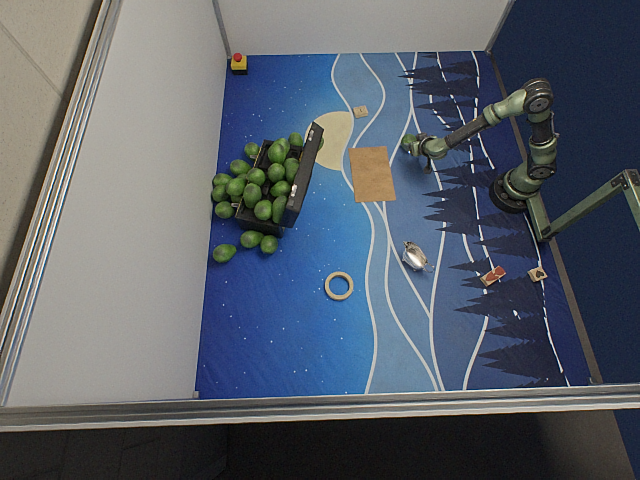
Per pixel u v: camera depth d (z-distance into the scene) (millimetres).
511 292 1254
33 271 468
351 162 1467
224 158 1479
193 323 1130
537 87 953
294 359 1162
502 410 404
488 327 1205
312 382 1134
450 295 1249
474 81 1659
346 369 1150
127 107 759
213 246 1320
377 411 403
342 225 1357
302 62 1705
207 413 401
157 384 864
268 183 1292
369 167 1460
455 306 1234
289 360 1160
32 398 485
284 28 1601
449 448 1675
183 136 1089
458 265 1294
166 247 940
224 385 1129
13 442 507
